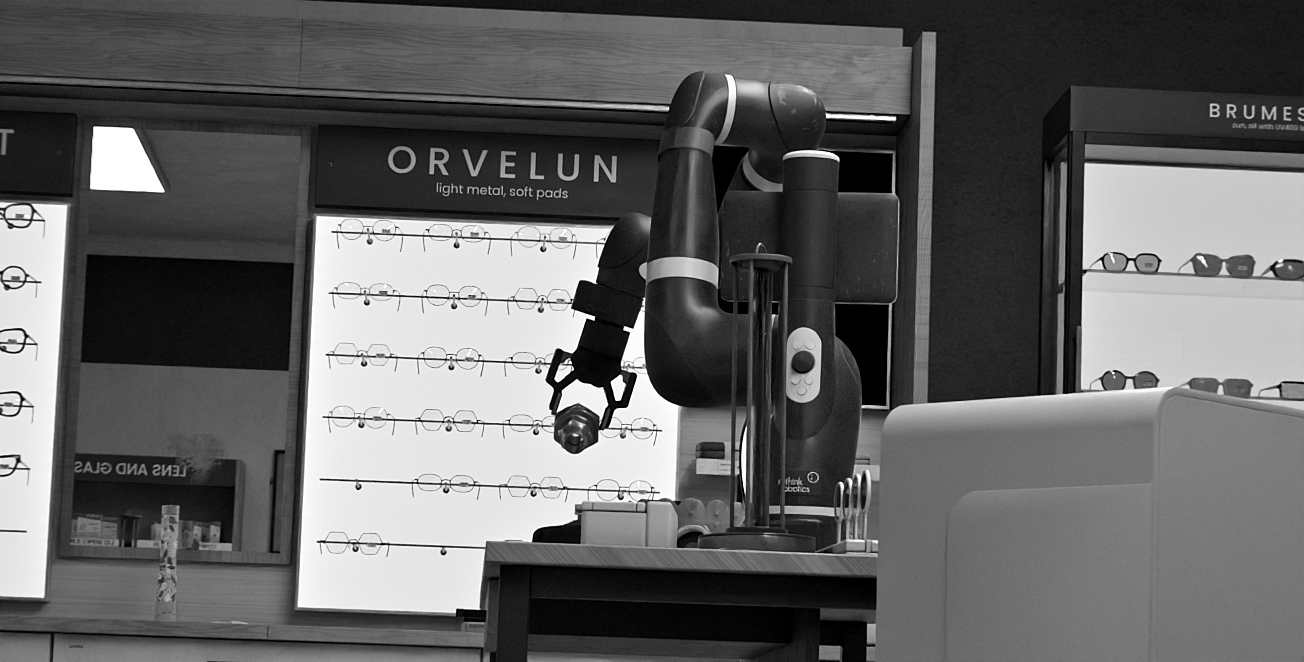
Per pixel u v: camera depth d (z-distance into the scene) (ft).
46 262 24.543
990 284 25.172
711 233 16.618
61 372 24.511
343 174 24.780
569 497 24.560
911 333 23.866
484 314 24.694
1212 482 11.964
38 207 24.591
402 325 24.646
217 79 24.133
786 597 14.696
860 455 24.475
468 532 24.482
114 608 24.418
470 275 24.724
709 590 14.680
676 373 16.347
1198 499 11.896
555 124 25.078
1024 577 12.024
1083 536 11.869
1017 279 25.189
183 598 24.458
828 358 16.103
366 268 24.683
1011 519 12.095
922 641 12.322
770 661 16.458
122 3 25.037
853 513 15.222
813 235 16.162
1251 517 12.124
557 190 24.864
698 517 16.976
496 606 15.480
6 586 24.226
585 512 14.944
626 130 25.105
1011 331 25.136
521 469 24.564
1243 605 12.051
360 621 24.516
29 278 24.520
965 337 25.108
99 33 24.123
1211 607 11.909
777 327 16.341
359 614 24.522
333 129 24.818
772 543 15.107
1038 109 25.367
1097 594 11.799
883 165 25.056
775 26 25.323
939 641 12.268
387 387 24.581
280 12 25.102
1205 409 11.963
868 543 14.866
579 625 15.492
